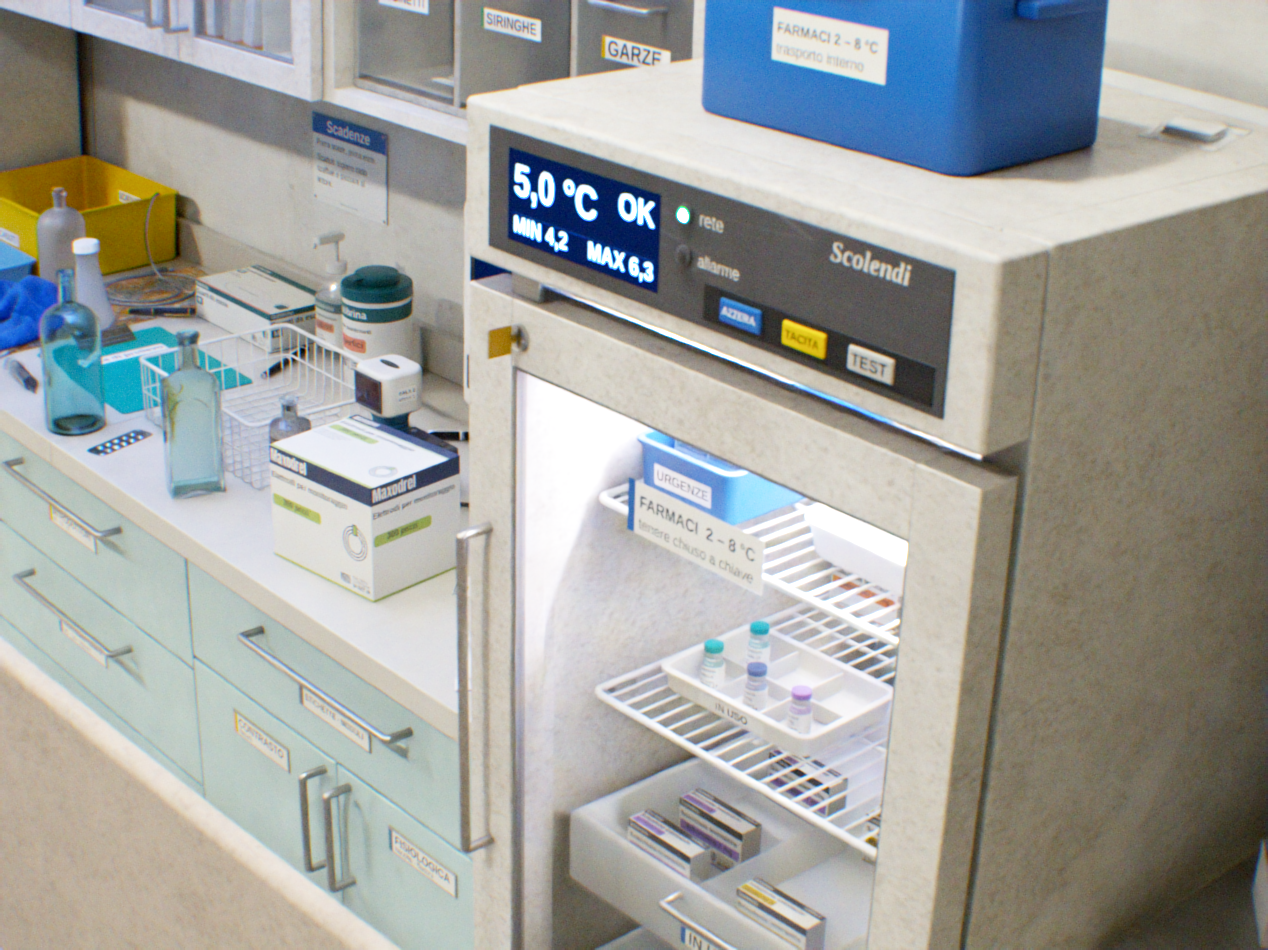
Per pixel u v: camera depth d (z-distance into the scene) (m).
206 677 2.706
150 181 3.679
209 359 3.177
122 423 2.929
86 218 3.500
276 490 2.500
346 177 3.235
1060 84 1.662
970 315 1.444
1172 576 1.724
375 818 2.448
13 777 1.734
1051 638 1.617
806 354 1.576
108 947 1.677
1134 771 1.794
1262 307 1.687
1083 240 1.471
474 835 2.141
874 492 1.570
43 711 1.640
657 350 1.739
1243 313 1.667
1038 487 1.533
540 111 1.772
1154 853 1.880
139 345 3.229
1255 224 1.637
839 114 1.674
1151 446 1.630
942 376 1.477
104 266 3.561
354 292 3.006
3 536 3.159
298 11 2.539
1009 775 1.643
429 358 3.150
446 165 3.030
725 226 1.609
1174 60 2.034
